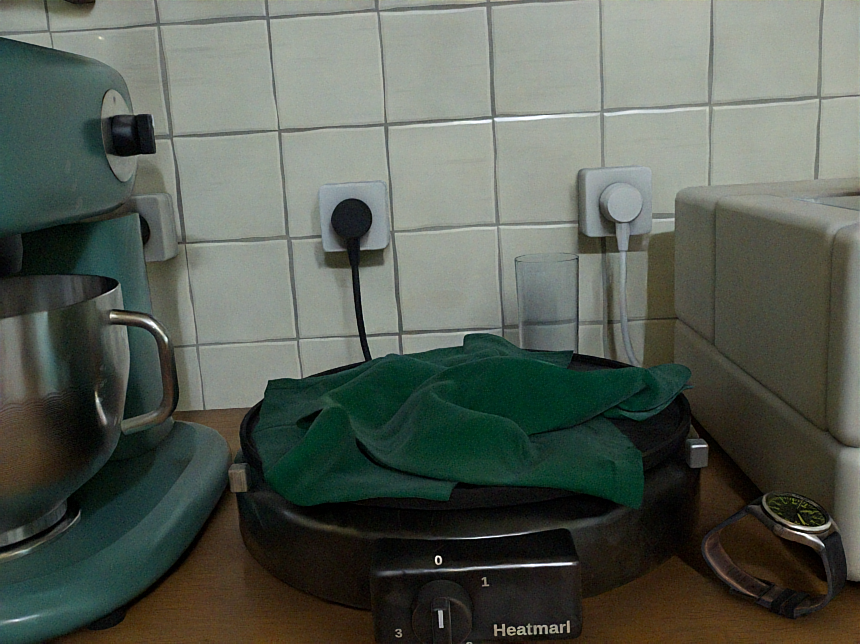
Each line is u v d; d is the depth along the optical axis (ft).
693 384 2.478
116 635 1.646
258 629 1.638
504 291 2.944
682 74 2.788
